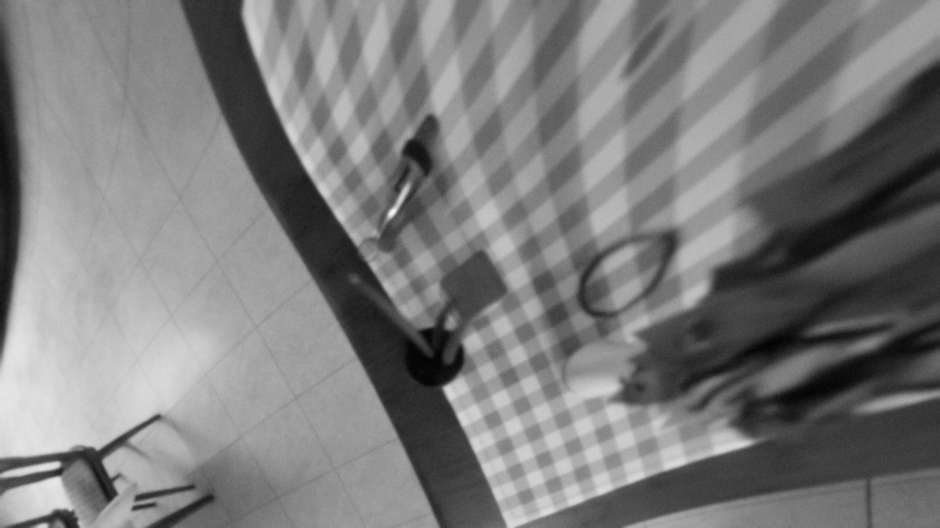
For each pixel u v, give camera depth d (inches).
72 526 58.58
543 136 8.64
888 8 7.36
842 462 9.44
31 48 38.30
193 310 45.92
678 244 8.55
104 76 35.71
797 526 28.65
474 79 8.75
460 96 8.94
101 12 33.66
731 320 4.75
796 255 4.94
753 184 8.03
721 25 7.65
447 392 13.52
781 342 4.85
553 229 9.27
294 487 53.52
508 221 9.63
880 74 7.50
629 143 8.25
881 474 9.41
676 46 7.80
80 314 55.34
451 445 14.51
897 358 4.48
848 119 7.65
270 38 10.18
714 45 7.70
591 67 8.13
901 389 4.81
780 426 5.14
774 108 7.74
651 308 9.18
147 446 63.72
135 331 52.01
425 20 8.80
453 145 9.34
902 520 27.07
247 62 10.63
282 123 10.85
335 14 9.43
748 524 29.60
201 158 34.78
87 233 46.37
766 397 4.97
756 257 5.15
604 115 8.24
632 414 10.61
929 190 4.52
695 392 5.15
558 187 8.87
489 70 8.62
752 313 4.64
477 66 8.68
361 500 49.55
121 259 46.23
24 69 39.67
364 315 13.41
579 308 9.92
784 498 28.02
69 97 38.45
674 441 10.38
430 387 11.70
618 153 8.34
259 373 46.73
